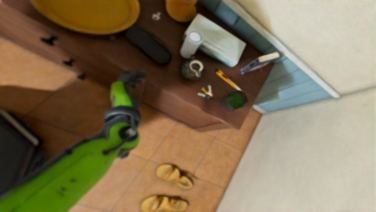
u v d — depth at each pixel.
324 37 0.798
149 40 0.661
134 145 0.398
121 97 0.450
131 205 1.123
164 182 1.244
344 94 1.100
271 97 1.456
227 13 0.860
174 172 1.278
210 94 0.787
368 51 0.783
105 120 0.422
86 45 0.586
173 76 0.719
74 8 0.582
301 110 1.345
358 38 0.745
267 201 1.045
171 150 1.305
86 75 0.990
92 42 0.596
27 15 0.524
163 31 0.731
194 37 0.649
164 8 0.751
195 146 1.402
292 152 1.138
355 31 0.723
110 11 0.636
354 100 1.010
